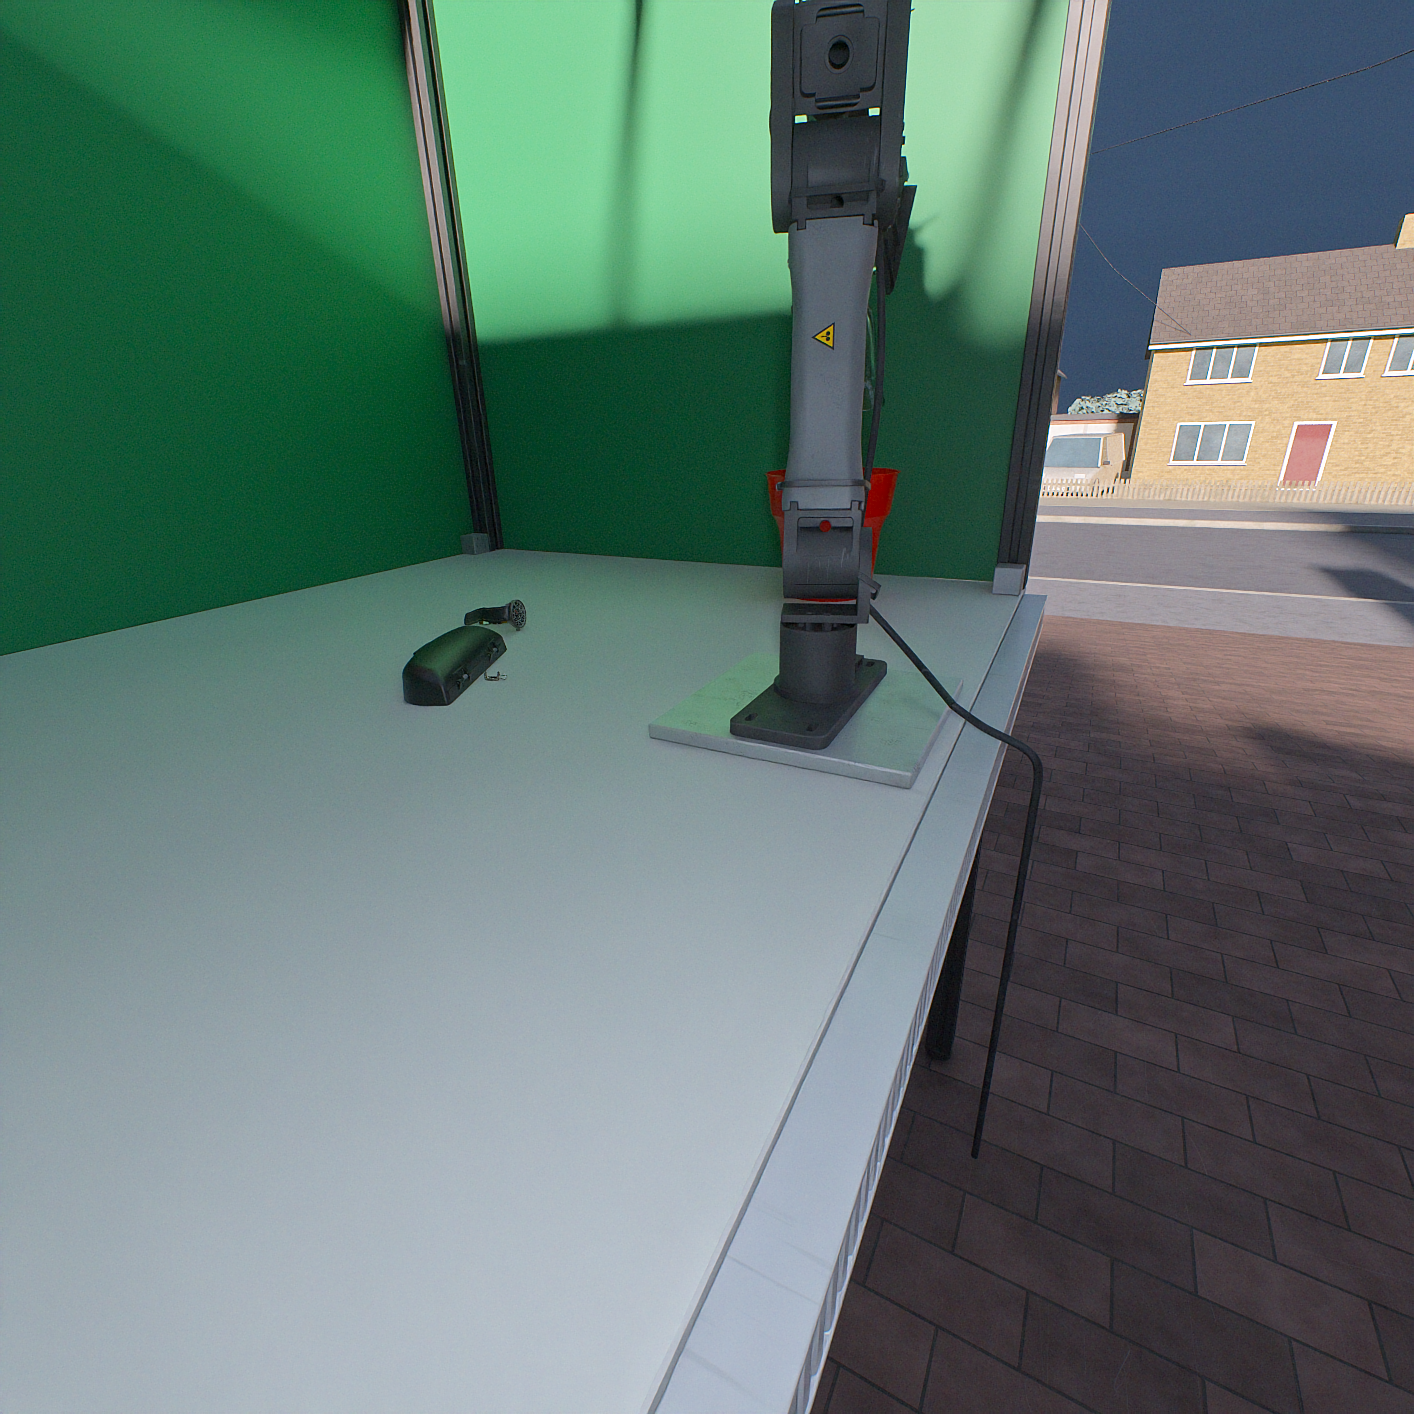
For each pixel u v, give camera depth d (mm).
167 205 896
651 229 1094
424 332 1255
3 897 383
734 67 967
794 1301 199
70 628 874
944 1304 955
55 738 586
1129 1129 1180
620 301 1157
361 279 1137
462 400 1333
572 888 376
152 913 366
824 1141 244
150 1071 275
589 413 1255
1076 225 826
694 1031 285
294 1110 257
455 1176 233
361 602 1028
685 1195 225
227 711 633
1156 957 1550
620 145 1072
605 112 1066
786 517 530
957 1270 993
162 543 948
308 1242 215
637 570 1197
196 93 905
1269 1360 889
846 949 327
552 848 412
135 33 843
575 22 1042
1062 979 1497
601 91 1058
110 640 870
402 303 1208
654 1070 269
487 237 1230
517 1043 282
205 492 984
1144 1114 1205
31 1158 242
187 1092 265
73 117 806
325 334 1099
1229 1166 1118
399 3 1116
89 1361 189
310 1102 260
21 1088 269
